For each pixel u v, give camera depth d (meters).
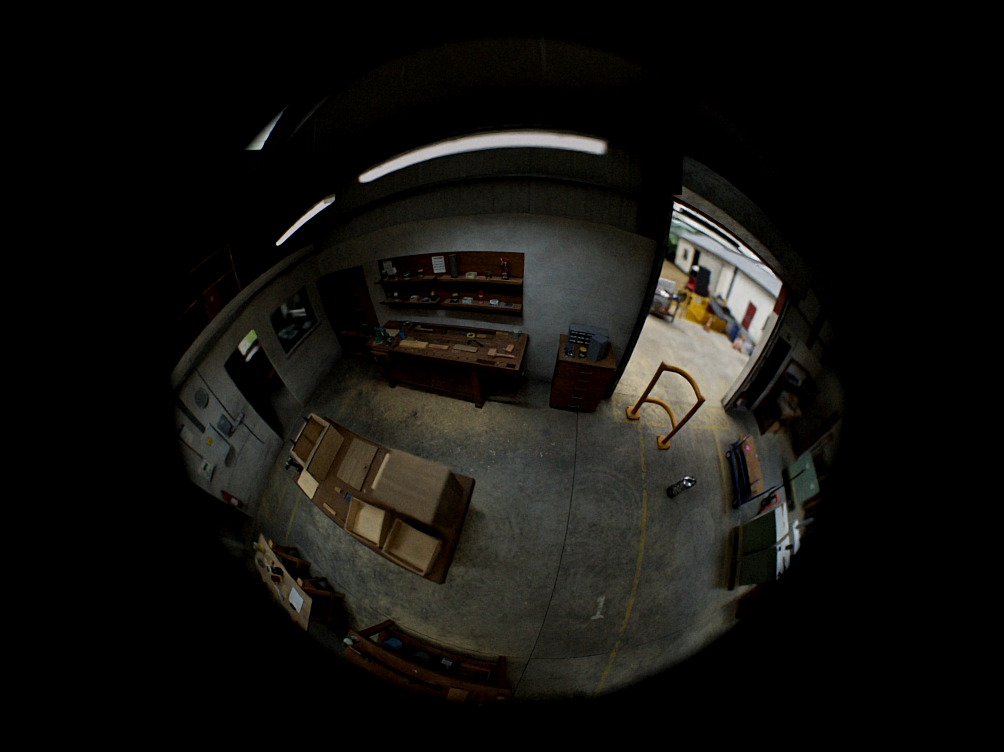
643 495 2.001
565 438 2.698
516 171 1.583
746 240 0.842
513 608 1.107
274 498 1.285
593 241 1.850
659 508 1.815
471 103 0.861
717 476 1.860
